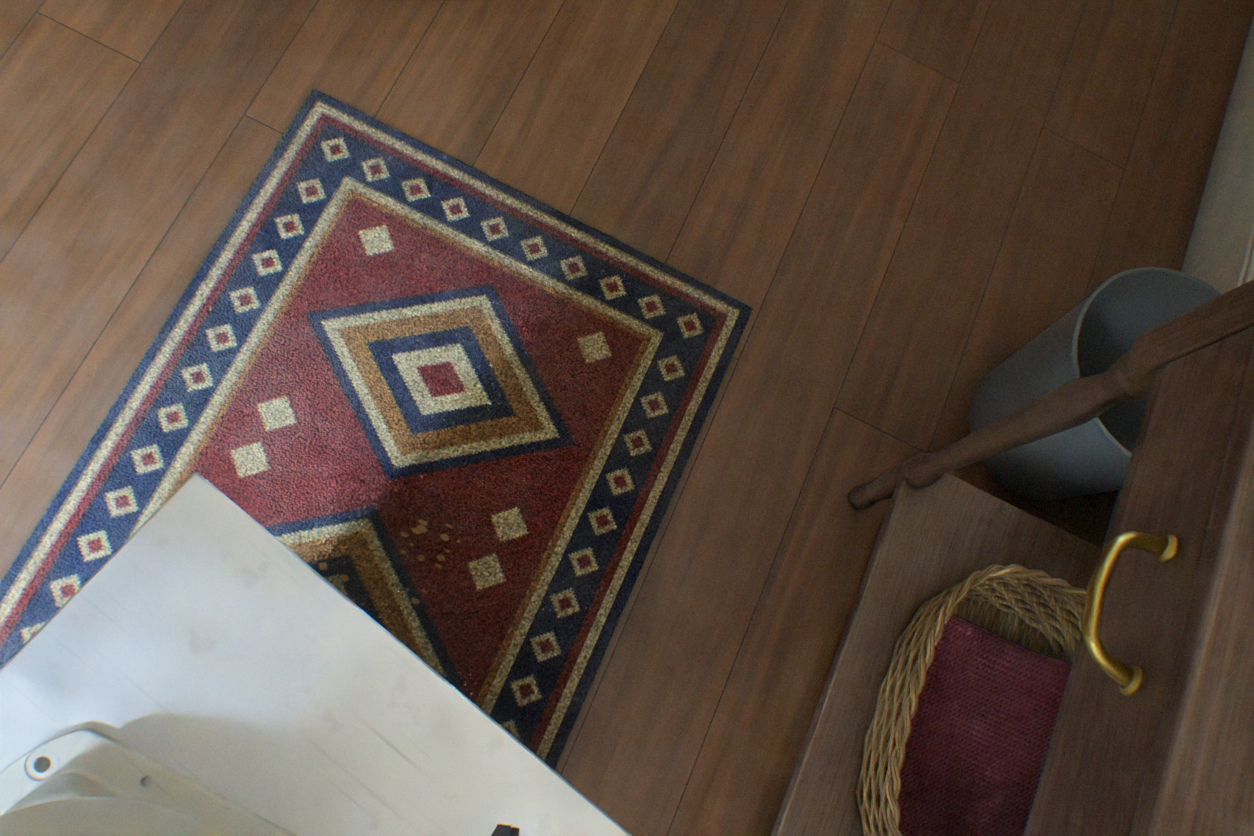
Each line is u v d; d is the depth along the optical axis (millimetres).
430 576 1316
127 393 1302
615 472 1395
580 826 641
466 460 1361
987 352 1554
